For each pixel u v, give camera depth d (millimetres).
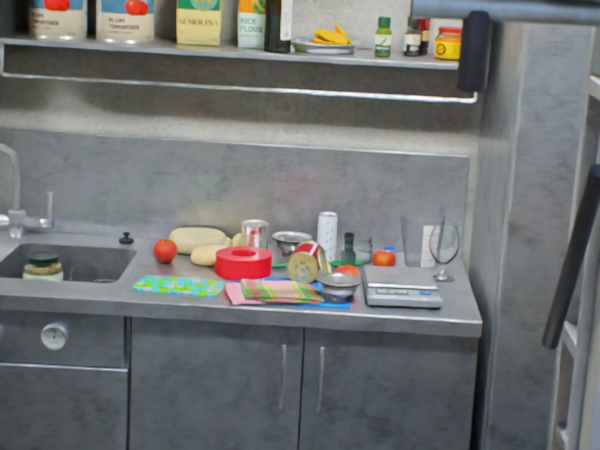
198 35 3184
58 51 3371
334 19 3322
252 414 2989
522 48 2690
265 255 3150
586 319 1265
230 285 2997
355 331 2926
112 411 2999
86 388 2987
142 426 3007
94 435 3017
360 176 3415
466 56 539
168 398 2986
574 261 1193
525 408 2881
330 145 3409
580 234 1165
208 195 3444
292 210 3446
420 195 3422
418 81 3356
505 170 2826
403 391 2960
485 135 3255
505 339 2841
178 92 3388
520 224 2771
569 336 1770
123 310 2912
